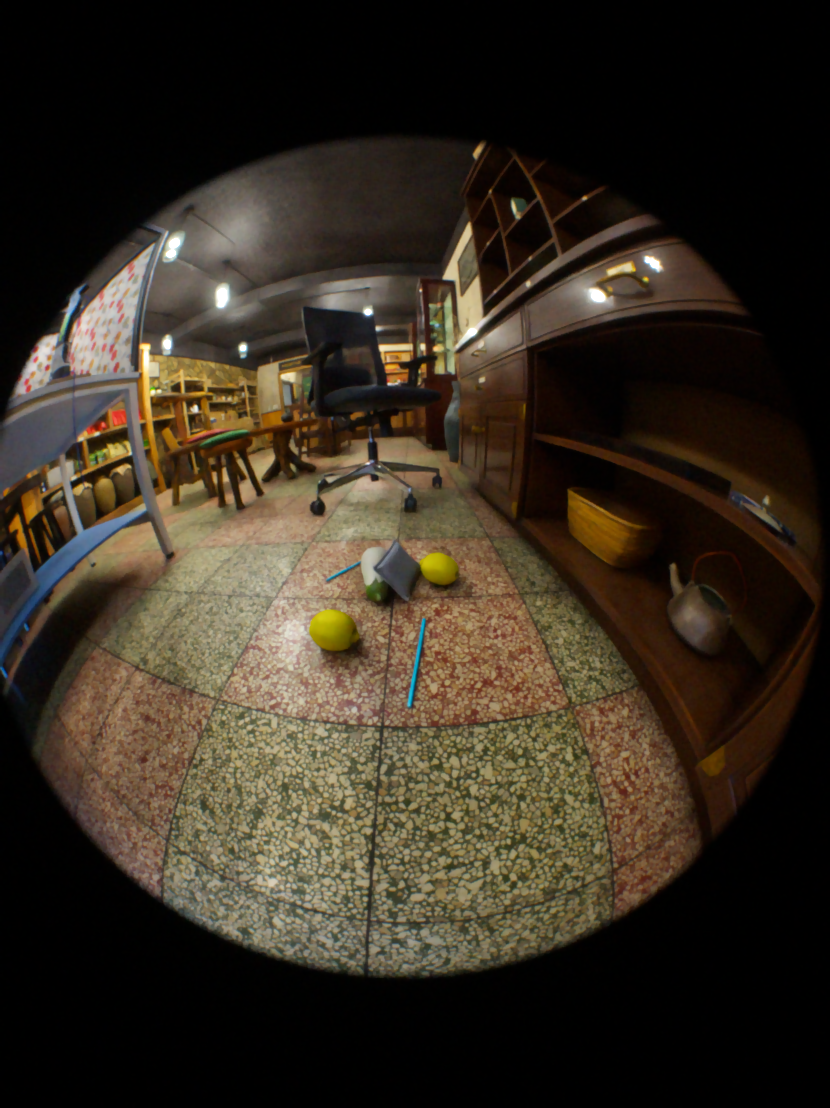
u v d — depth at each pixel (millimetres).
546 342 415
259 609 555
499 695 355
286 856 138
